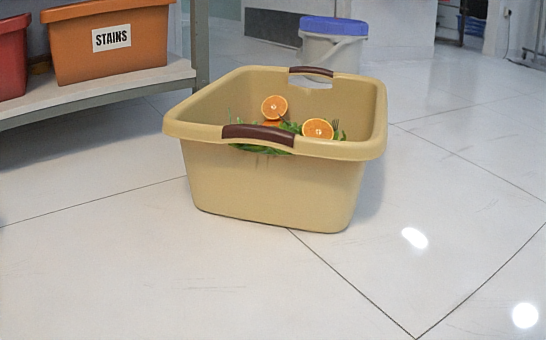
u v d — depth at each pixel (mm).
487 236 712
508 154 1082
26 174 889
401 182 902
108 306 536
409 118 1309
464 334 499
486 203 824
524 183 916
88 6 852
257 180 690
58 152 1008
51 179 870
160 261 638
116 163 952
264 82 1051
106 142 1069
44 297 533
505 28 2945
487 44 3002
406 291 587
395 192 861
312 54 1626
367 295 582
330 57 1592
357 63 1648
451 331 506
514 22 3012
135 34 982
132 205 785
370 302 568
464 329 507
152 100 1413
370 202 822
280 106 1034
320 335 513
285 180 674
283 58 2110
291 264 646
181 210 777
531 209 801
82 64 937
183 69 1042
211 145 678
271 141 614
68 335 475
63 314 509
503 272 614
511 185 904
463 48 3196
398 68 2048
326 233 724
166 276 607
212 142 641
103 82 944
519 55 3287
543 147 1159
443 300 565
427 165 988
